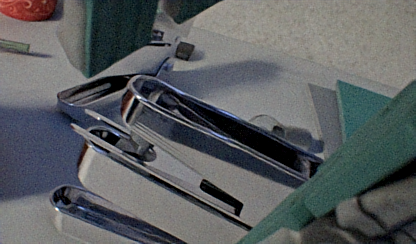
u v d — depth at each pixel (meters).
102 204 0.222
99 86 0.327
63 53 0.371
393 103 0.100
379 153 0.059
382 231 0.067
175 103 0.195
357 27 0.501
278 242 0.087
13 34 0.380
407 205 0.060
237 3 0.506
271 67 0.458
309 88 0.419
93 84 0.320
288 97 0.406
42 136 0.269
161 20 0.320
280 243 0.087
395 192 0.062
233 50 0.473
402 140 0.055
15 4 0.400
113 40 0.110
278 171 0.176
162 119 0.178
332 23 0.503
